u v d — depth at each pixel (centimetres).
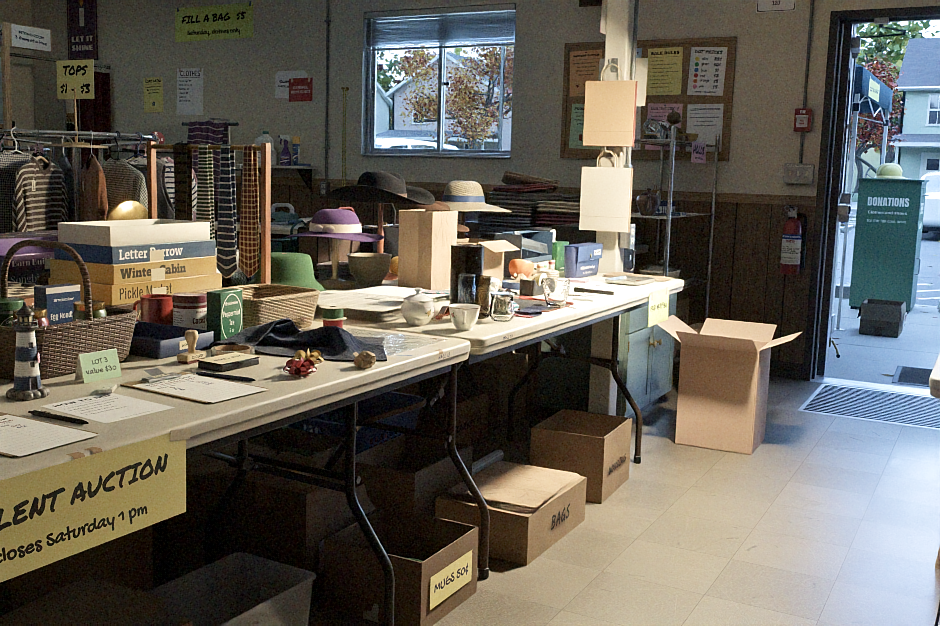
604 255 426.6
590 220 423.1
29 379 172.8
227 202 300.3
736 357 414.8
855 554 309.0
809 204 563.0
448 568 256.5
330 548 258.1
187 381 189.1
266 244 295.3
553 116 633.1
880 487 377.7
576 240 451.4
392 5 681.5
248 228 297.5
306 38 719.3
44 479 136.0
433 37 670.7
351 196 363.8
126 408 168.2
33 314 172.8
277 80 736.1
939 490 376.1
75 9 827.6
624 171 413.4
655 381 485.8
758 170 575.1
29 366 172.7
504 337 260.2
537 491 309.3
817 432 457.6
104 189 470.7
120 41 808.9
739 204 582.3
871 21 543.0
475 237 636.2
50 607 198.6
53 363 189.0
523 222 544.0
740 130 577.6
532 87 637.9
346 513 276.5
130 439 149.9
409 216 340.1
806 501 358.7
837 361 639.8
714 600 272.4
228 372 199.9
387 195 357.9
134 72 805.2
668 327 433.5
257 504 268.6
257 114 748.7
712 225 585.7
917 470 401.5
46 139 864.4
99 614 196.4
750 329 448.0
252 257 298.3
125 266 248.7
